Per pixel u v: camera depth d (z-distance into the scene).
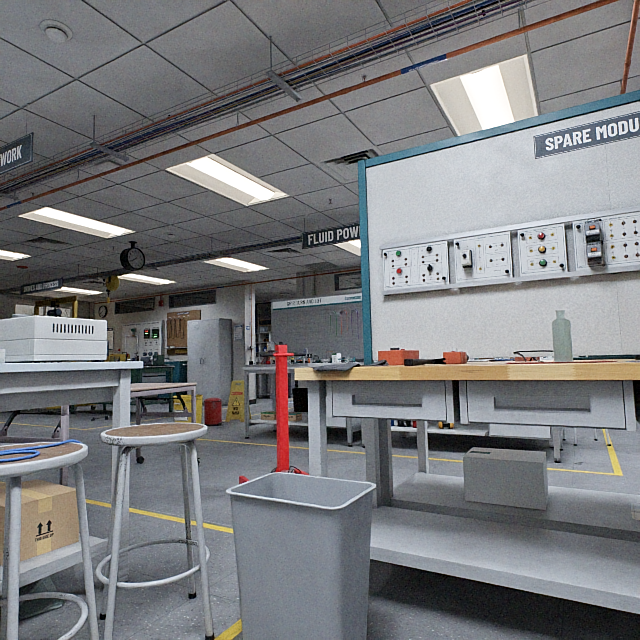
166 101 3.105
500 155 1.994
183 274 9.105
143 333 11.362
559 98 3.180
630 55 2.540
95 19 2.355
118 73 2.795
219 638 1.487
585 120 1.841
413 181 2.182
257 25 2.433
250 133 3.565
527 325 1.898
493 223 1.990
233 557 2.106
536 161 1.921
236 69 2.783
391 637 1.472
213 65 2.741
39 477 3.727
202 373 9.819
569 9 2.363
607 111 1.805
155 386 3.521
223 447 4.861
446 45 2.614
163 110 3.214
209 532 2.424
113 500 1.638
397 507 2.187
